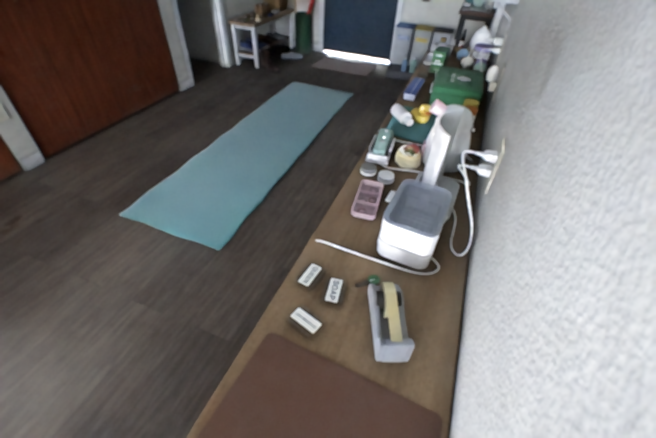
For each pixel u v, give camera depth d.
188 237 1.879
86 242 1.837
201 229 1.930
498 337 0.422
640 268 0.204
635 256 0.212
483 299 0.548
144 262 1.748
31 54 2.156
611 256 0.237
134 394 1.273
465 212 0.896
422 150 1.052
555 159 0.406
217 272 1.717
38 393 1.264
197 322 1.505
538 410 0.274
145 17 2.822
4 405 1.229
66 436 1.165
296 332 0.621
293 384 0.549
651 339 0.180
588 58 0.396
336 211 0.880
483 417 0.392
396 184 0.979
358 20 4.173
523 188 0.506
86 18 2.399
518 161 0.586
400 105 1.279
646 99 0.251
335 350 0.598
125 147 2.575
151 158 2.475
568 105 0.417
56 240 1.840
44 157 2.394
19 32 2.068
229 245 1.859
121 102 2.832
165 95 3.241
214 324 1.501
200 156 2.500
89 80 2.538
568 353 0.255
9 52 2.049
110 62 2.650
